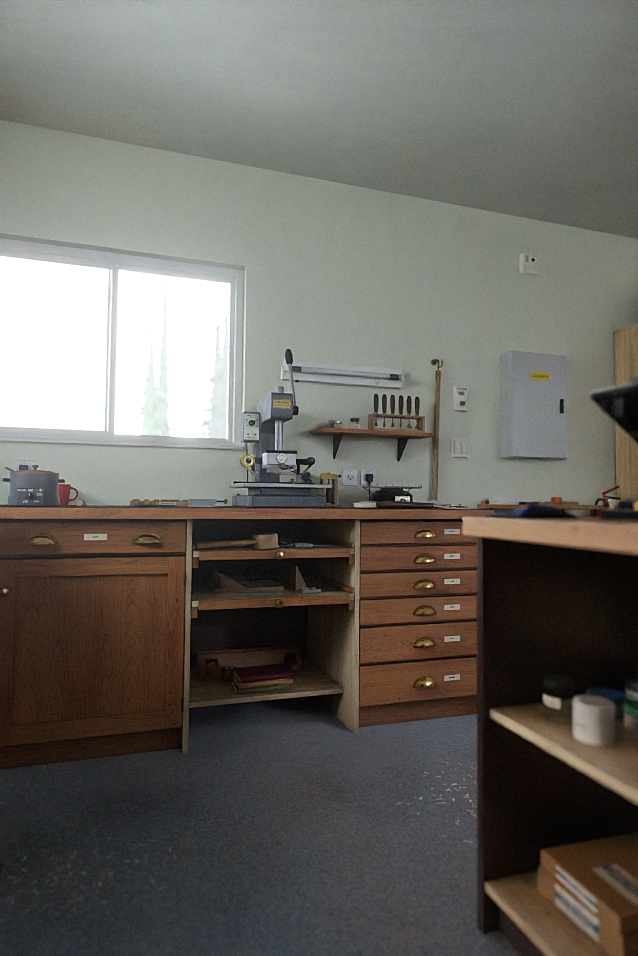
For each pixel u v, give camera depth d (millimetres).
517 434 3244
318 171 2985
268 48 2175
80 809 1754
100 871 1464
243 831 1647
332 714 2554
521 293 3422
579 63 2232
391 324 3155
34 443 2595
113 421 2754
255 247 2938
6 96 2451
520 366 3266
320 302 3035
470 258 3323
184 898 1369
